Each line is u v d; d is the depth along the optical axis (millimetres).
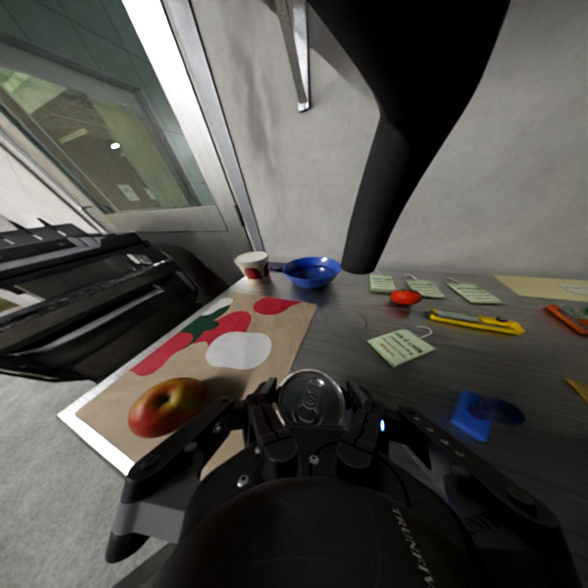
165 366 274
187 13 288
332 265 468
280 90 326
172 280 970
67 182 737
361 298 397
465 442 168
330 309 370
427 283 417
